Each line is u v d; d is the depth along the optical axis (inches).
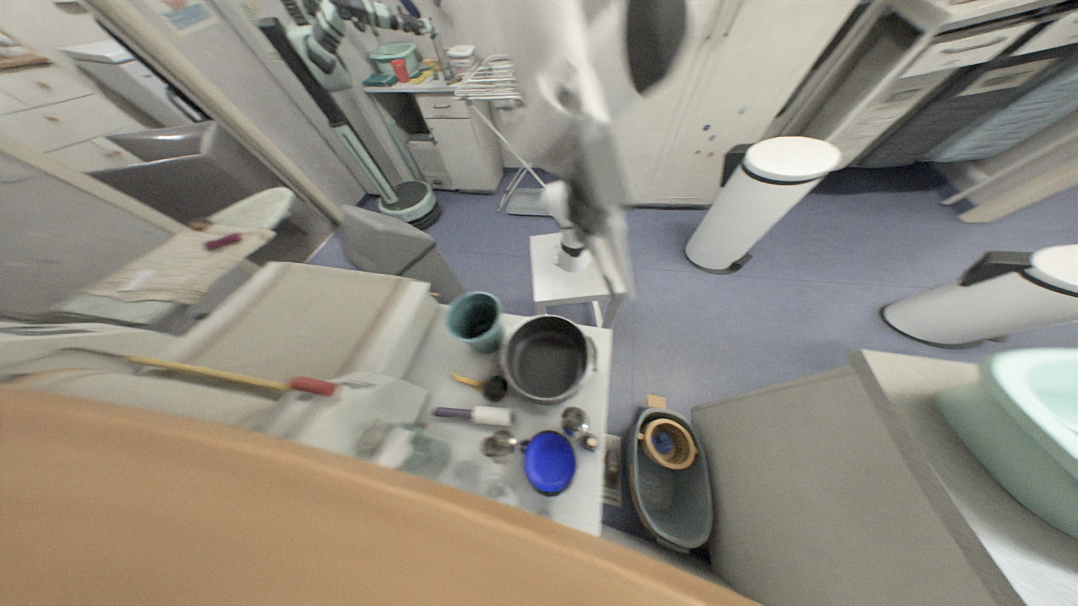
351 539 3.37
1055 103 57.70
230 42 70.37
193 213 83.23
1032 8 48.38
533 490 22.48
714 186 74.13
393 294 31.28
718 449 38.29
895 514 19.55
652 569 3.17
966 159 65.30
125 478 4.17
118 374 25.06
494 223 91.53
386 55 74.82
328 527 3.47
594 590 2.87
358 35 75.96
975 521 16.95
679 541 35.09
